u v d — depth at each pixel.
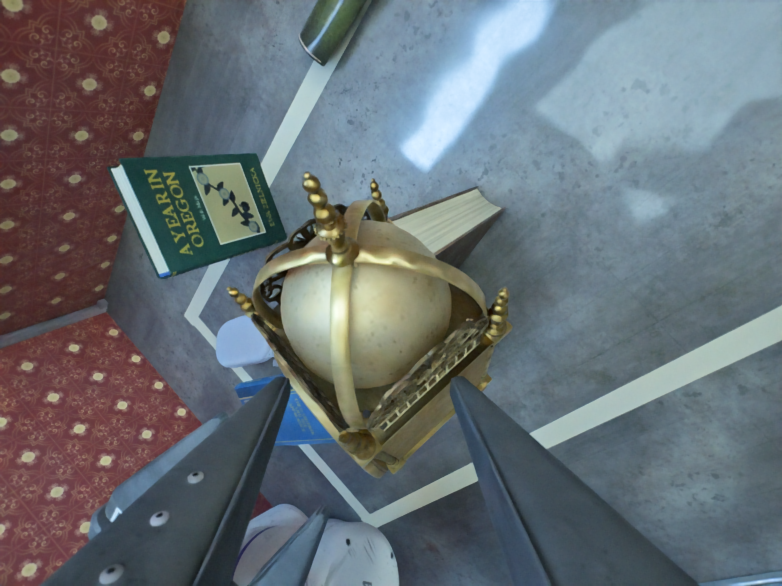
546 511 0.078
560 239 0.464
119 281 0.958
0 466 0.756
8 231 0.673
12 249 0.707
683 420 0.474
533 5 0.396
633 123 0.394
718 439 0.464
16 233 0.687
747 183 0.371
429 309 0.118
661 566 0.067
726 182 0.378
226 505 0.080
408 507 0.767
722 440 0.462
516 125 0.442
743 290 0.402
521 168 0.456
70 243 0.794
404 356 0.117
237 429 0.103
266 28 0.539
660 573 0.066
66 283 0.878
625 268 0.444
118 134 0.676
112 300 1.008
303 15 0.509
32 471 0.779
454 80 0.455
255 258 0.712
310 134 0.567
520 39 0.412
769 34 0.331
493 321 0.139
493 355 0.561
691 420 0.470
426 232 0.320
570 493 0.083
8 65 0.491
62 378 0.899
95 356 0.966
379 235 0.119
